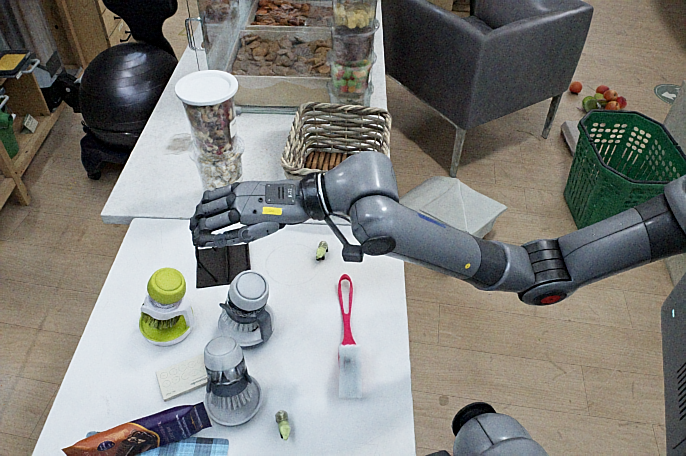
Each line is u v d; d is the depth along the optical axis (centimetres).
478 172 258.0
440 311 198.7
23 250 215.1
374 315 96.4
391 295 99.7
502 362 183.7
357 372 81.7
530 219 235.3
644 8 412.6
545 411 171.0
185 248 106.8
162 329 90.7
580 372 181.4
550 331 193.2
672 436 58.4
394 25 244.8
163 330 90.5
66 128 276.7
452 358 184.5
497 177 255.7
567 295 81.9
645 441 164.0
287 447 78.8
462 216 208.5
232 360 74.6
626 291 207.3
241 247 106.9
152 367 87.7
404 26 238.7
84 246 217.5
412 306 200.0
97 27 277.2
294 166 116.1
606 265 76.1
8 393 170.3
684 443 55.5
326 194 68.2
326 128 125.5
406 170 257.7
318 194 68.0
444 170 258.4
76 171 251.7
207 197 71.1
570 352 187.0
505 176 256.4
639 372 181.6
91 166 235.3
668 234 71.0
